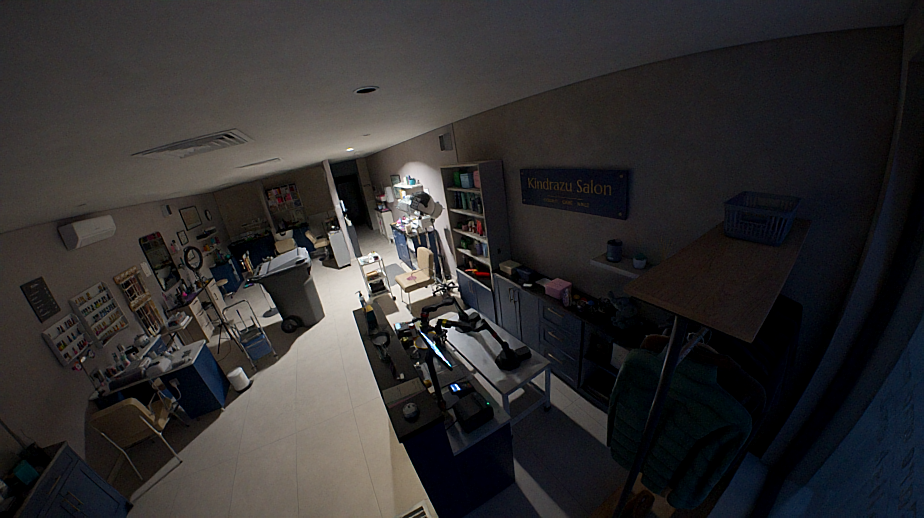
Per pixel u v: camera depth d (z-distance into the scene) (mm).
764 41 849
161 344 2980
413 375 1512
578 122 1883
